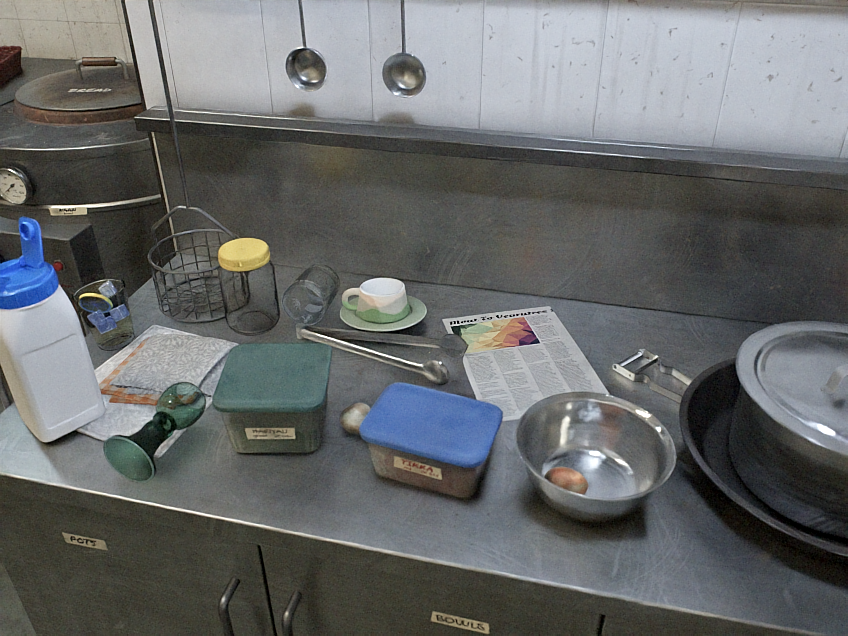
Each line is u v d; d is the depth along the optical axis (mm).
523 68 1260
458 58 1278
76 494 1017
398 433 982
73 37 2543
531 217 1355
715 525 954
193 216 1535
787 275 1296
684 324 1351
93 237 1885
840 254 1254
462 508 981
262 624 1091
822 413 901
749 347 1020
